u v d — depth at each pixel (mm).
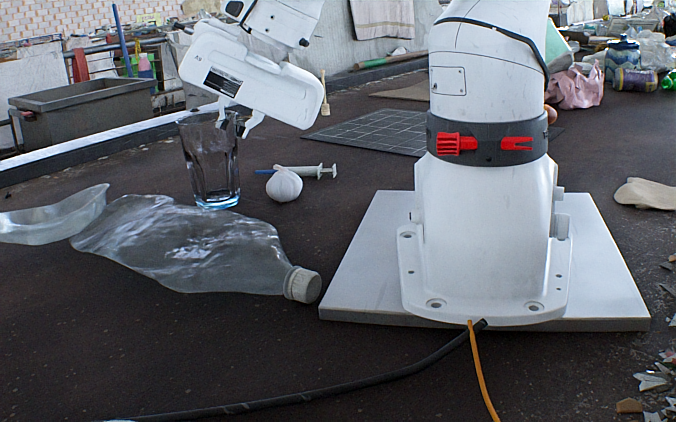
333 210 676
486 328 402
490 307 395
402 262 481
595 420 291
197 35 658
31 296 487
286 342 411
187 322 443
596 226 531
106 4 13942
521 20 418
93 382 361
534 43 412
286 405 338
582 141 890
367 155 900
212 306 468
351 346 401
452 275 409
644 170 722
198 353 399
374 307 427
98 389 353
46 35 12710
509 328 397
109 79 2355
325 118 1204
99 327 435
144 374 372
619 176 708
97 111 1945
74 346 406
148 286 508
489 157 439
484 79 428
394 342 401
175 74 2898
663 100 1183
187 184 815
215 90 676
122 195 783
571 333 384
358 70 1709
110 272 539
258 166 882
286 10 637
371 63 1747
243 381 365
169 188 802
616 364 339
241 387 358
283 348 403
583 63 1790
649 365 331
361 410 330
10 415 317
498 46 417
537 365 354
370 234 565
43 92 2168
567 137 921
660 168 723
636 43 1368
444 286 414
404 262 481
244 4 669
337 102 1381
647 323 365
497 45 417
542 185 432
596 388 319
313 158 905
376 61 1767
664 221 552
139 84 2046
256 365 383
